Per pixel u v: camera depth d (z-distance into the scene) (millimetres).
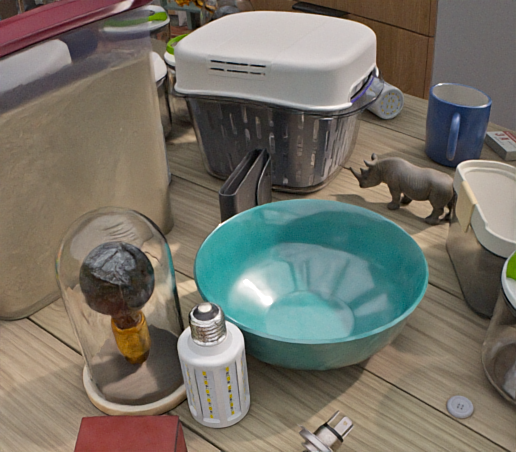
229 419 494
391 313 531
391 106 799
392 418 494
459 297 578
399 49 1114
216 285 546
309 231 576
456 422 488
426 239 634
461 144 690
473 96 691
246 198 593
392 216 663
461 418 489
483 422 485
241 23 637
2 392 544
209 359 440
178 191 722
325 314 562
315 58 551
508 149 726
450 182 609
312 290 582
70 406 527
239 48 577
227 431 498
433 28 1025
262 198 630
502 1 1079
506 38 1182
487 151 753
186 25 3380
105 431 442
